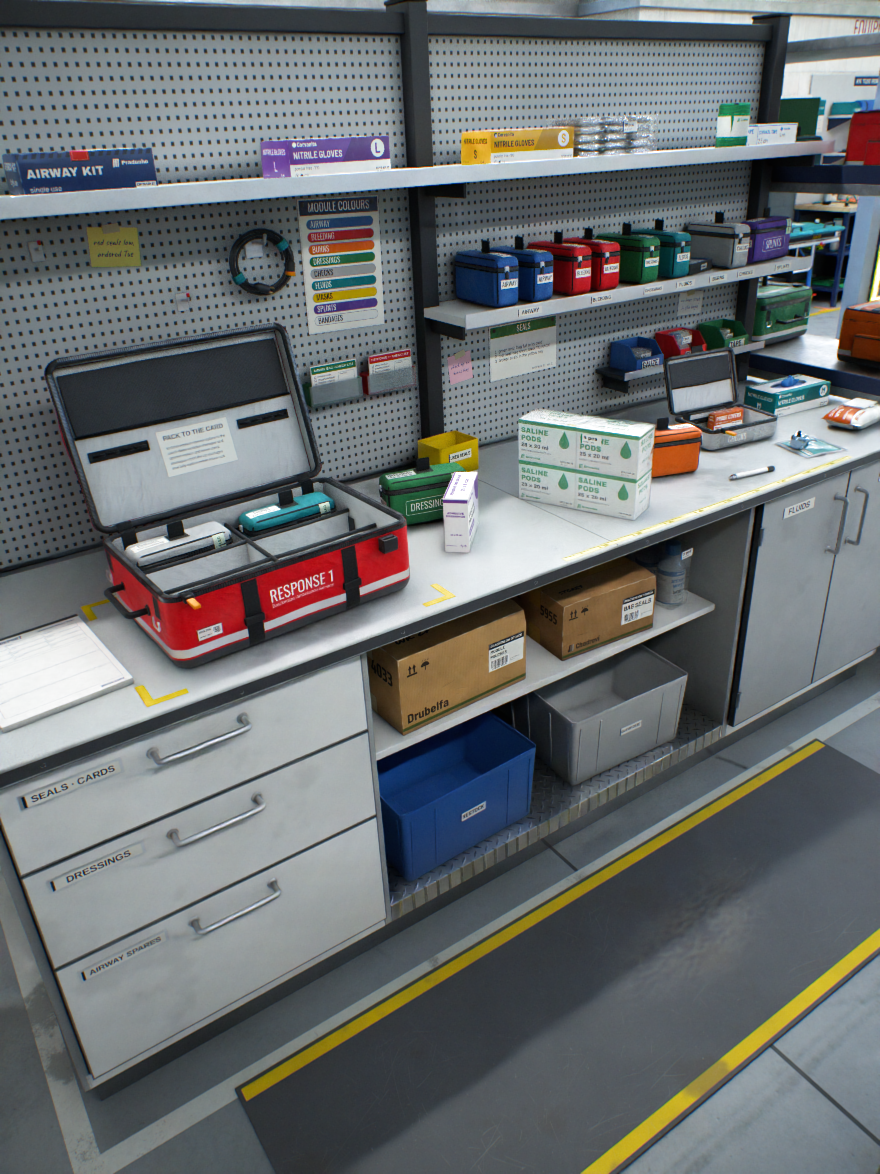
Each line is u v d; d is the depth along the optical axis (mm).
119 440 1699
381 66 1974
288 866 1745
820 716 2812
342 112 1962
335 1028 1892
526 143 2014
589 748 2295
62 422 1608
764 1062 1795
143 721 1400
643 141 2237
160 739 1471
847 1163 1618
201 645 1494
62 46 1626
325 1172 1632
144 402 1714
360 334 2188
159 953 1639
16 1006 1974
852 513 2485
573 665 2179
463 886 2192
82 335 1826
